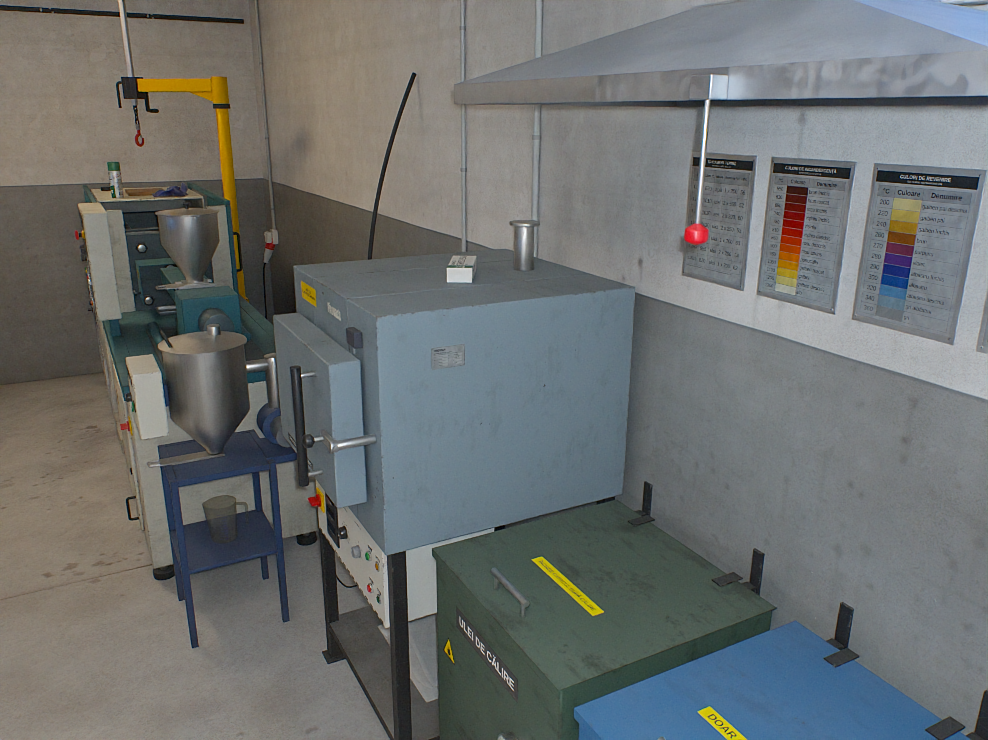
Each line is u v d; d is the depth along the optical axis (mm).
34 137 5307
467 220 3118
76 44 5276
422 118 3354
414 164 3496
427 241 3490
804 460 1798
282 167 5507
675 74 1107
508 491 2136
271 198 5839
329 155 4542
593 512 2181
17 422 4955
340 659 2816
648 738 1392
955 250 1422
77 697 2634
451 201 3220
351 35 3957
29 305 5564
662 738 1329
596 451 2245
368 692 2443
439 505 2042
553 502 2222
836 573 1764
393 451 1934
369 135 3933
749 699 1486
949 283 1440
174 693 2655
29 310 5573
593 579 1867
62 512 3847
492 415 2043
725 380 1985
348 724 2525
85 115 5410
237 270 4347
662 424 2229
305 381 2103
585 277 2268
